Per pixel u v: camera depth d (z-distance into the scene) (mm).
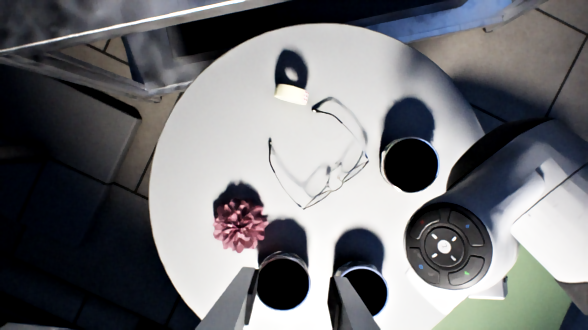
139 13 631
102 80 968
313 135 687
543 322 1004
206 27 1155
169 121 681
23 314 1291
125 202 1431
